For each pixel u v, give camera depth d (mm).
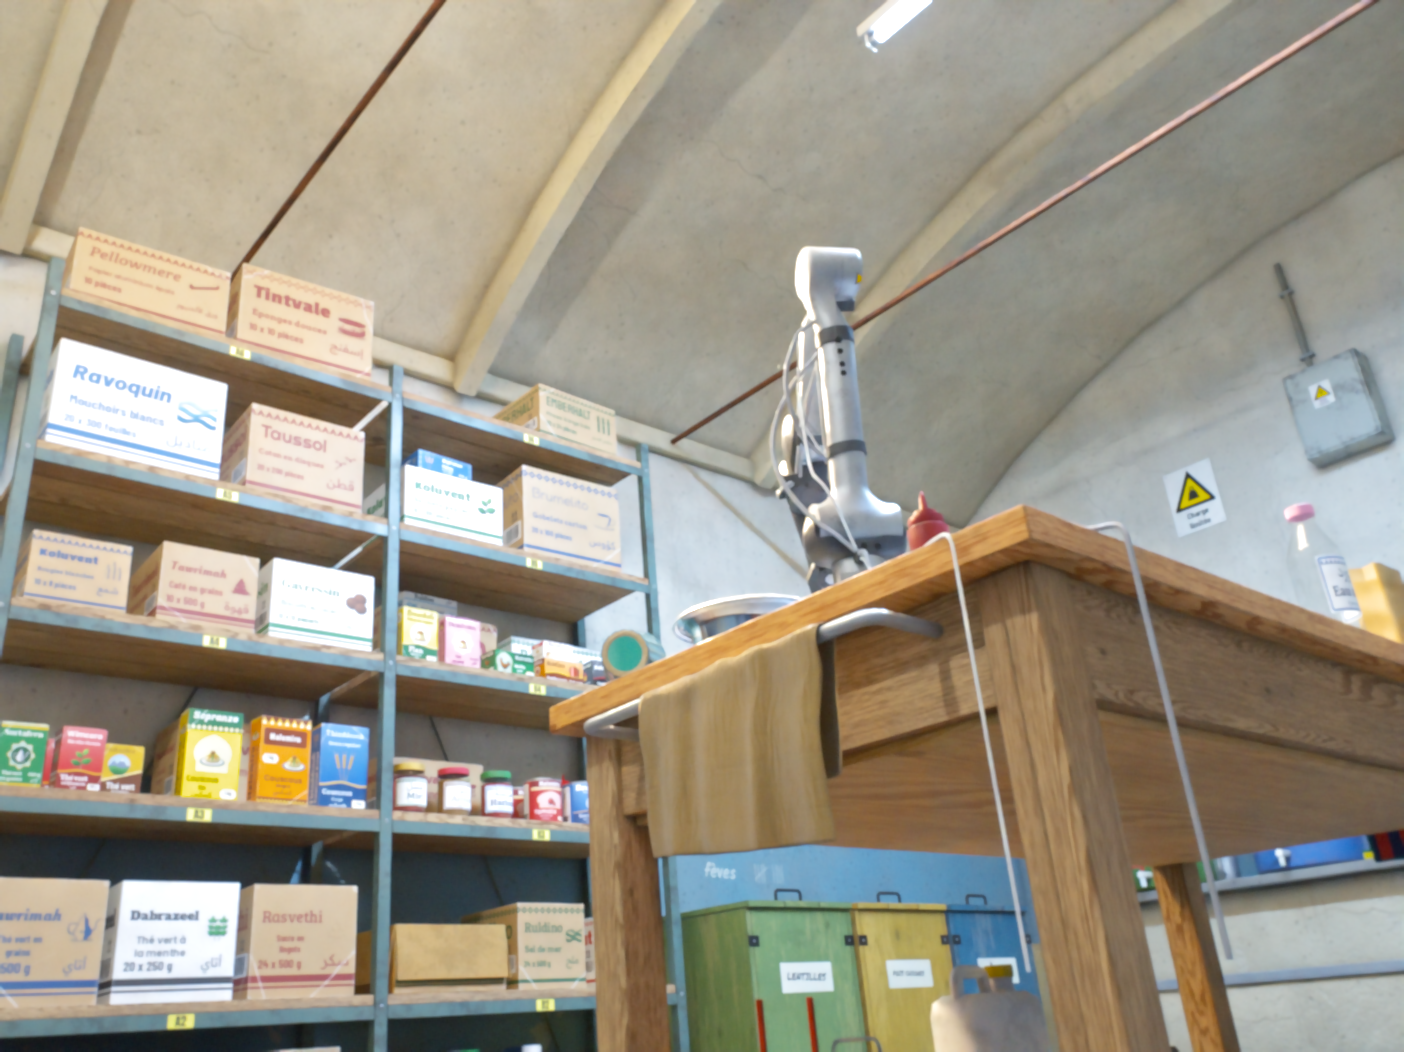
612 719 1479
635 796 1588
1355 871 3507
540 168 3557
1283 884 3727
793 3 3354
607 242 3809
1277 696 1447
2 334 2986
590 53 3333
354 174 3369
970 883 4661
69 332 2821
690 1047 3244
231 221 3321
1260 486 4443
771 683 1269
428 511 3148
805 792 1184
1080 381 5102
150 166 3150
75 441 2607
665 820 1352
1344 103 4008
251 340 3002
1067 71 3747
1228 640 1414
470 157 3460
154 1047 2641
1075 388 5128
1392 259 4235
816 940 3312
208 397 2853
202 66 3036
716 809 1272
